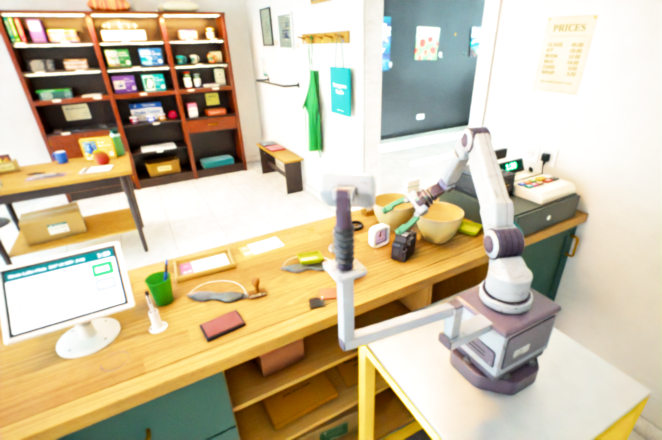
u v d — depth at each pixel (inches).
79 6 157.19
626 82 54.43
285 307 43.14
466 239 56.60
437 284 75.32
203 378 36.08
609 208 60.74
